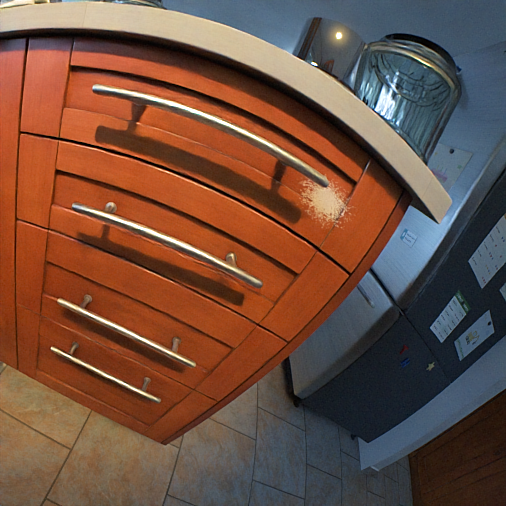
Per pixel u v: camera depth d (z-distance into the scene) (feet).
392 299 1.435
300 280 0.799
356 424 2.443
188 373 1.469
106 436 2.584
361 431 2.435
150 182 0.874
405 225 1.126
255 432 2.784
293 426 2.887
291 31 2.156
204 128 0.656
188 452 2.554
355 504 1.968
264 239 0.791
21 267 1.523
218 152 0.678
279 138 0.539
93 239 1.176
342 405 2.457
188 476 2.375
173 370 1.514
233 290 1.000
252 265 0.902
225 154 0.674
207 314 1.147
